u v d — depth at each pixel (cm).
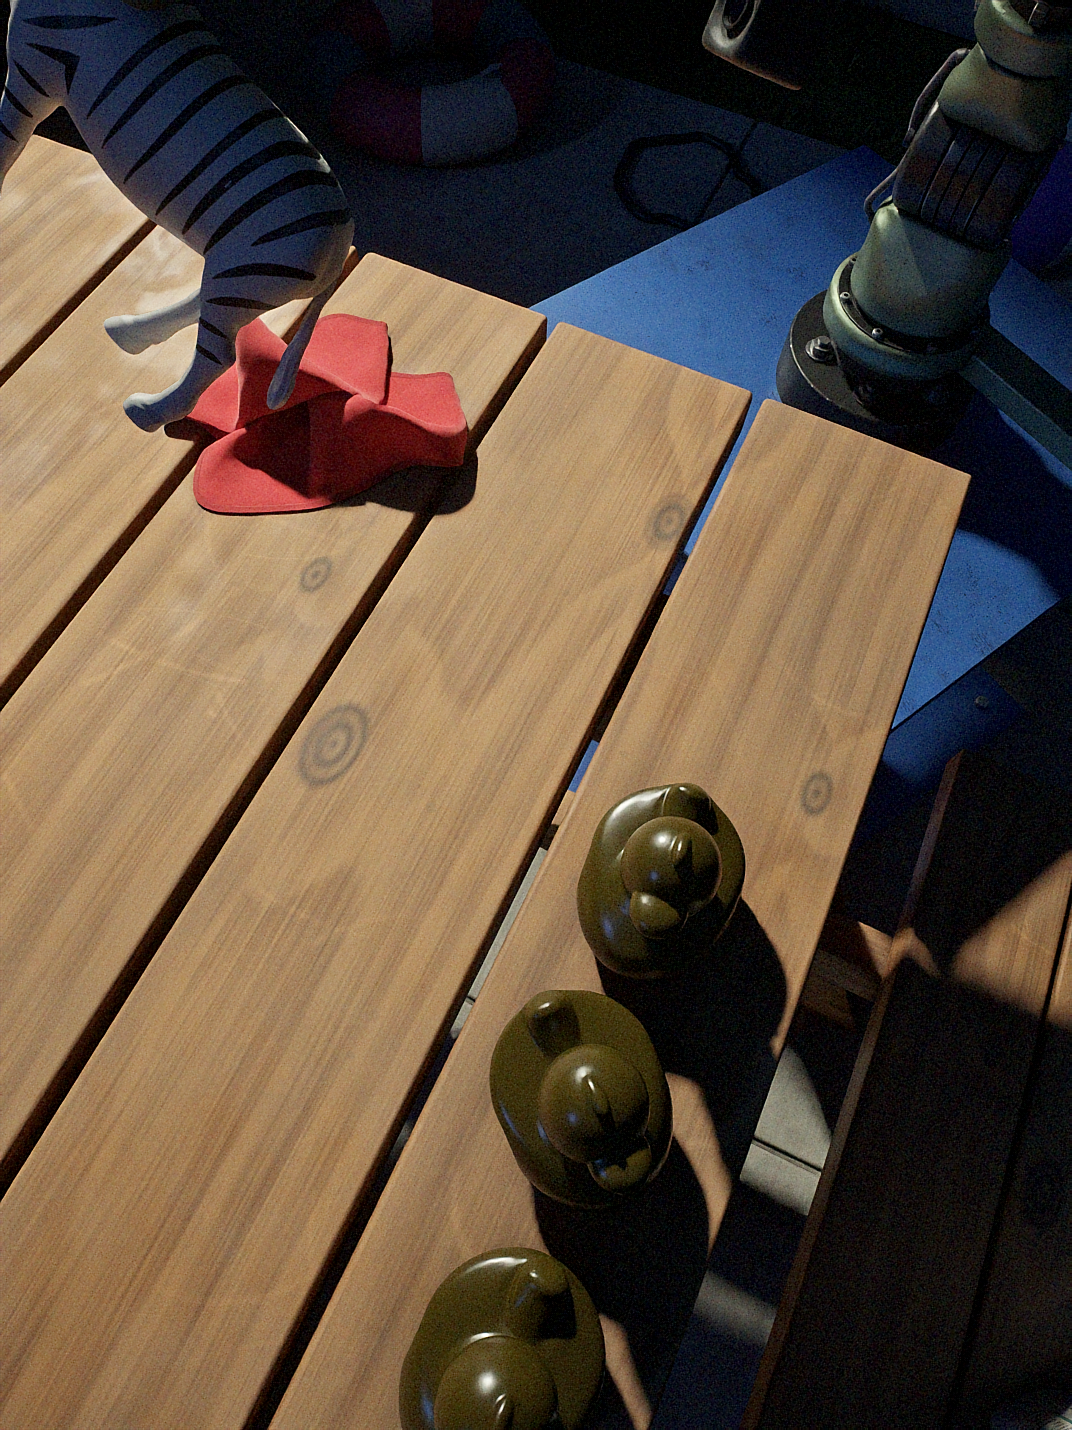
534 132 183.1
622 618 50.8
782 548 53.1
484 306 60.4
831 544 53.3
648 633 55.0
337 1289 37.2
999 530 75.8
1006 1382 61.5
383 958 42.8
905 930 75.5
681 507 54.1
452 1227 38.2
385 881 44.3
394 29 182.3
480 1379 29.5
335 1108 40.0
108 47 18.3
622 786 46.7
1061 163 146.5
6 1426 34.7
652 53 197.0
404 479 54.3
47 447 54.5
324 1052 40.9
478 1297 33.7
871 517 54.3
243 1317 36.6
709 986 42.7
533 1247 38.0
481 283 164.5
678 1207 38.8
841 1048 112.0
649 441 56.1
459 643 49.8
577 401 57.2
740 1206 104.4
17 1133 39.1
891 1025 71.2
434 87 167.0
